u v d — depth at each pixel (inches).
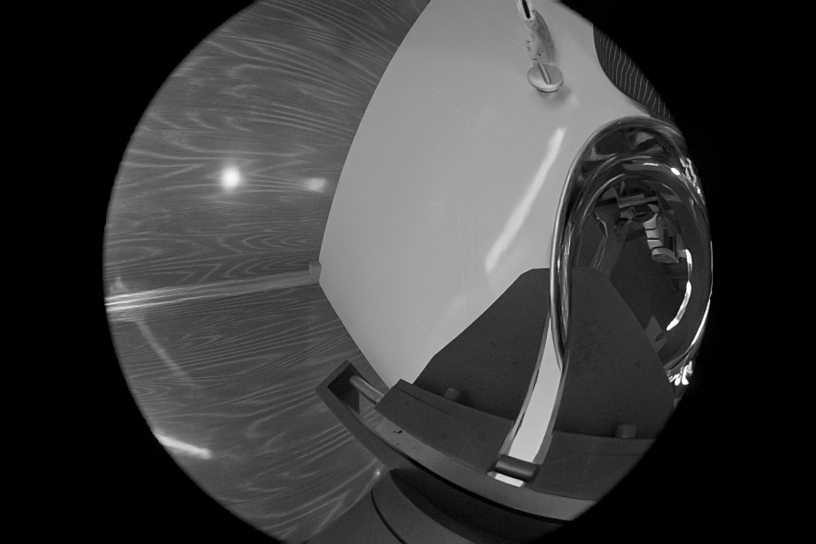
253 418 9.59
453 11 7.58
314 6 5.18
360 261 19.03
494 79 8.12
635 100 2.58
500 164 9.34
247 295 19.02
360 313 20.04
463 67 9.20
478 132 9.81
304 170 17.34
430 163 12.49
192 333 11.24
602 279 2.05
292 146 14.79
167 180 7.20
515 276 9.60
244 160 12.30
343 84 13.31
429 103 11.72
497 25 6.14
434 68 10.72
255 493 4.37
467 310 11.78
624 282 2.48
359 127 17.73
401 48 12.45
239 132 10.32
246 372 12.44
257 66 7.21
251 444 7.69
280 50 7.31
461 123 10.42
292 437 10.11
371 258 17.77
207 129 7.90
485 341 2.33
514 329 2.26
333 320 22.91
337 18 7.29
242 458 6.25
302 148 15.62
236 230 15.57
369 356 19.97
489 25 6.51
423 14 9.56
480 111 9.39
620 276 2.54
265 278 21.06
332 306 24.69
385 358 18.02
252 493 4.23
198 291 13.72
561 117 6.32
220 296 16.30
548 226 8.12
